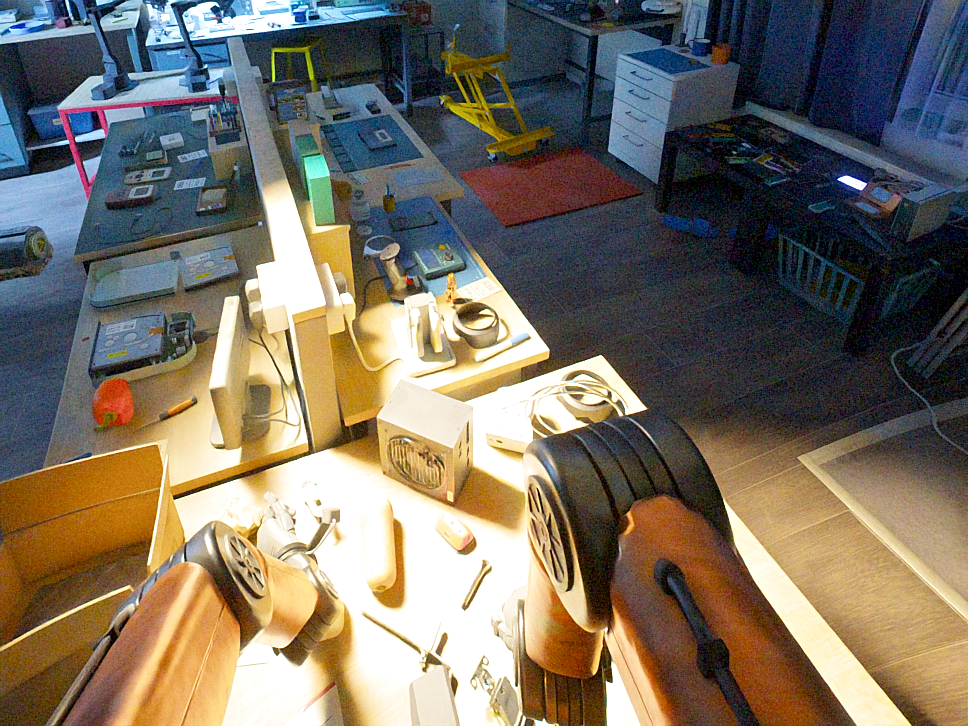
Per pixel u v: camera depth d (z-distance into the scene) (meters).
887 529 1.672
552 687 0.495
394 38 4.751
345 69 4.708
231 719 0.788
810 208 2.268
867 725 0.804
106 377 1.233
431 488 1.003
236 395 1.066
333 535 0.966
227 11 3.497
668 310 2.437
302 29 3.759
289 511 0.925
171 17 3.840
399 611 0.865
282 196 1.328
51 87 4.023
